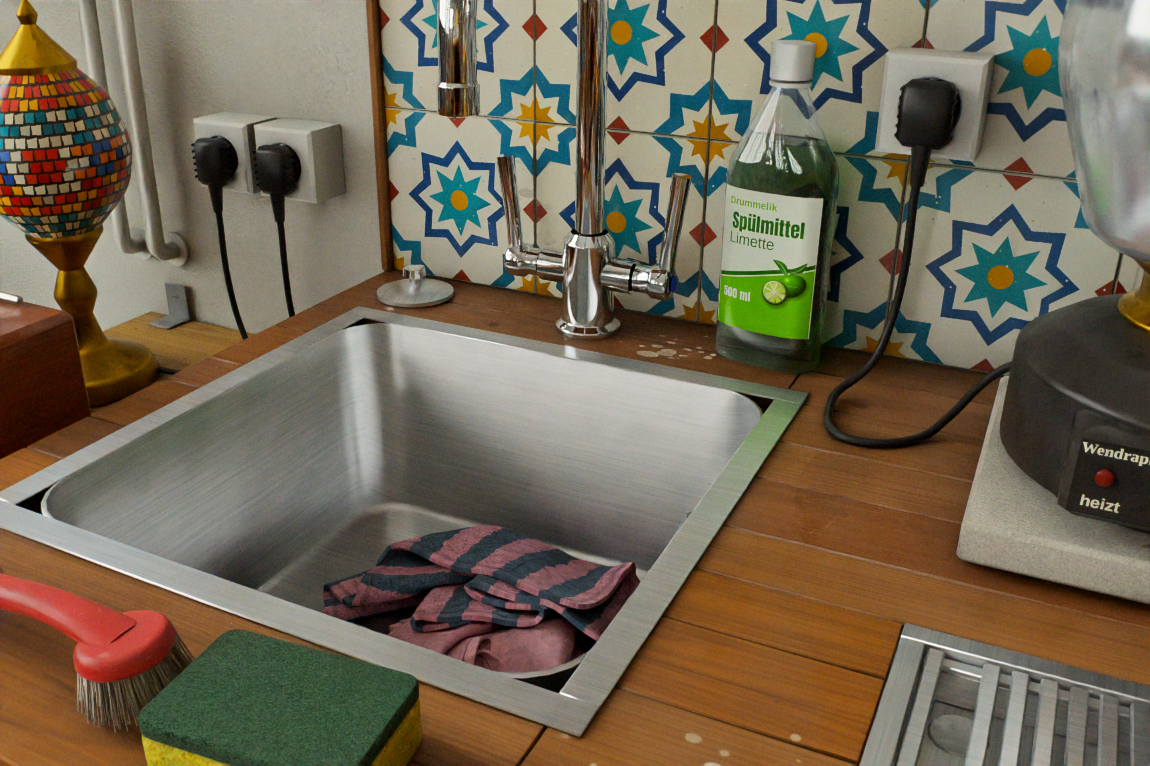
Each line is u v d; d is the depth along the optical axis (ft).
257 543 2.631
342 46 3.099
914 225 2.346
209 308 3.743
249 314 3.666
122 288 3.909
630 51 2.688
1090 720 1.532
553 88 2.818
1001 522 1.779
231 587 1.743
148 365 3.258
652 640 1.642
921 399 2.463
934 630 1.662
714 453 2.559
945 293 2.565
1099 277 2.394
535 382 2.721
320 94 3.196
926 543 1.899
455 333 2.793
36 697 1.496
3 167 2.788
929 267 2.559
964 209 2.472
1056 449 1.790
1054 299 2.456
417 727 1.400
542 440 2.770
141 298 3.882
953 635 1.651
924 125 2.235
